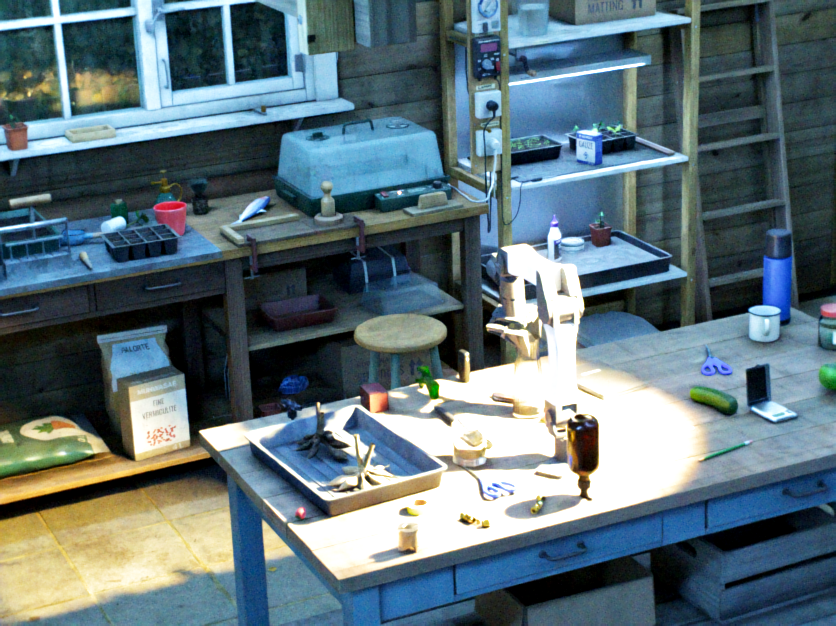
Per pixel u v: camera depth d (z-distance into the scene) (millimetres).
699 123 7063
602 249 6938
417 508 4105
